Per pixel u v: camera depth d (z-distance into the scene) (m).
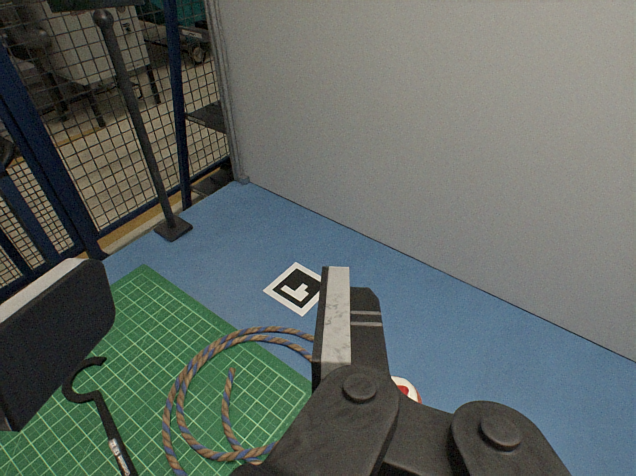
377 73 0.621
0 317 0.076
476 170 0.611
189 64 3.723
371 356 0.072
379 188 0.752
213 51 0.790
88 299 0.098
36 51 2.660
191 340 0.651
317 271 0.772
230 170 2.047
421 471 0.052
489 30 0.495
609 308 0.605
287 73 0.732
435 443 0.056
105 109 2.976
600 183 0.516
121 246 1.856
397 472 0.053
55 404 0.571
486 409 0.055
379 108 0.655
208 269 0.775
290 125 0.803
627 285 0.568
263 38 0.720
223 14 0.746
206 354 0.620
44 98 2.925
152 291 0.729
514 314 0.697
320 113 0.738
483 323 0.682
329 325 0.074
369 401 0.056
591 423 0.556
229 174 2.019
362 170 0.753
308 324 0.679
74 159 2.437
